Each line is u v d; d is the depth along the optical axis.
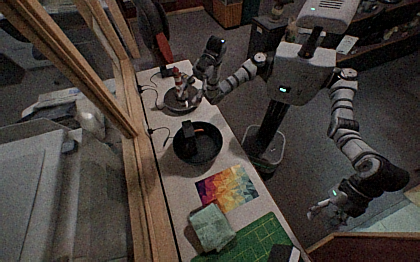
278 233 0.731
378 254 0.842
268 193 0.834
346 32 2.136
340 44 2.112
